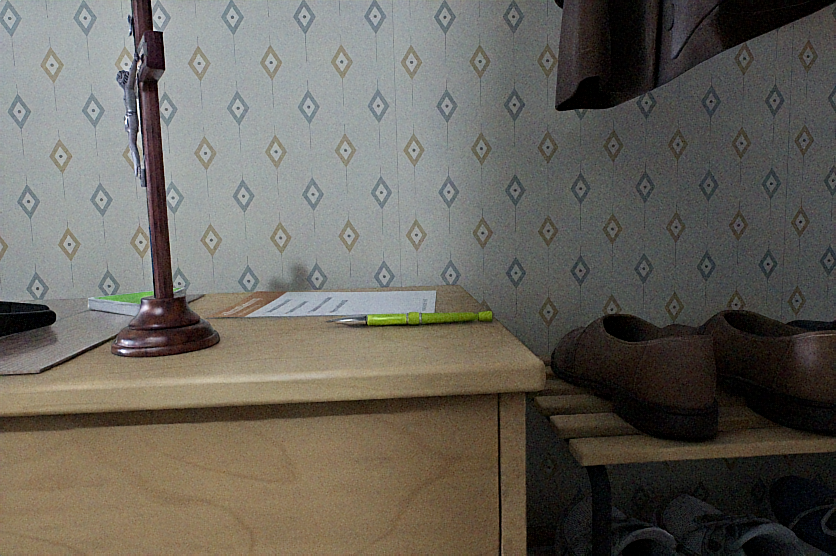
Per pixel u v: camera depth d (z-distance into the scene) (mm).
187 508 370
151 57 360
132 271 746
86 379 341
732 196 789
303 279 762
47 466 361
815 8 361
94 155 728
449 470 379
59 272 740
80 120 722
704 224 791
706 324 633
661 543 601
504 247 776
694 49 474
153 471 366
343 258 763
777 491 772
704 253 795
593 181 774
